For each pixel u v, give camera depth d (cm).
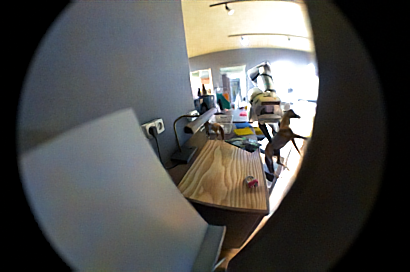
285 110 73.0
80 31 10.2
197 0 94.5
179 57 64.7
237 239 39.2
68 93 13.9
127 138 13.0
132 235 8.5
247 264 9.8
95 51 17.8
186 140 81.5
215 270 40.1
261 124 35.5
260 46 279.7
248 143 63.2
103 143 9.8
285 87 310.1
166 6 39.5
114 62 25.6
